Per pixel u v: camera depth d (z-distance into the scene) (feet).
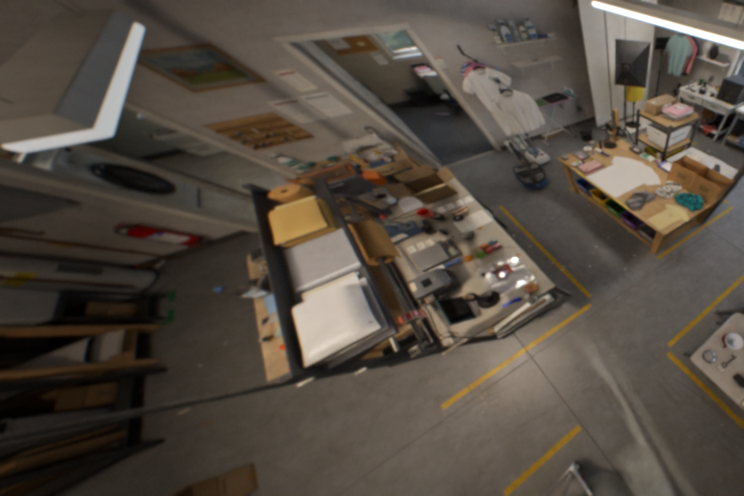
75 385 6.457
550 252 9.648
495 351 7.393
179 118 6.586
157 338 7.212
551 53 11.112
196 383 6.595
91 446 5.294
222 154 12.389
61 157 7.956
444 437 6.143
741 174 7.261
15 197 5.918
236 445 5.890
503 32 9.167
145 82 5.909
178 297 7.962
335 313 3.226
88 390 5.861
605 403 6.719
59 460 5.094
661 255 9.788
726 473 5.964
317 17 6.649
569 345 7.587
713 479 5.889
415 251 6.464
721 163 9.749
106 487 5.390
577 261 9.450
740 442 6.335
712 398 6.898
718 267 9.561
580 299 8.516
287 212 4.205
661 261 9.616
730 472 5.978
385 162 9.181
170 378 6.638
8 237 6.437
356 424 6.222
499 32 9.341
